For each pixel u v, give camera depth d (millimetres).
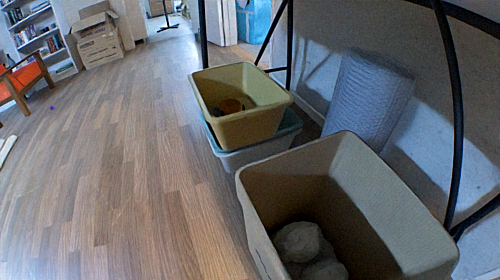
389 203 289
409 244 247
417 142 487
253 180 334
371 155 315
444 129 384
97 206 674
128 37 2342
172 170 810
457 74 155
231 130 548
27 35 1420
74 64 1980
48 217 612
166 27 3360
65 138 1023
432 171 446
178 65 1709
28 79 1392
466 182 329
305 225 450
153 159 860
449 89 340
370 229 344
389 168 280
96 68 2038
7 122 1354
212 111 759
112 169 822
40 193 703
